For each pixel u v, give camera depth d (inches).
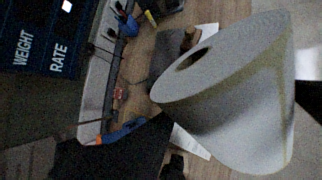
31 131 10.07
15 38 5.25
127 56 19.97
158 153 2.19
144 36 18.30
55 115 12.22
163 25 16.38
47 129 11.49
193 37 10.33
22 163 9.38
